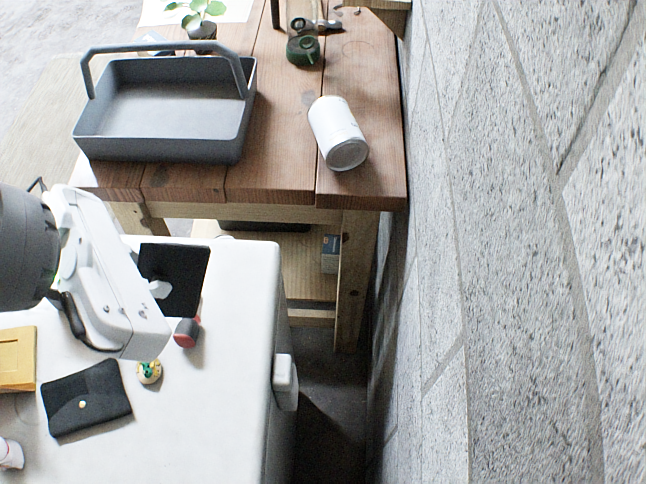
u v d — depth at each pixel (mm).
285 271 1493
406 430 746
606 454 183
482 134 427
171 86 993
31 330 735
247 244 837
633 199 185
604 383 197
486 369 384
